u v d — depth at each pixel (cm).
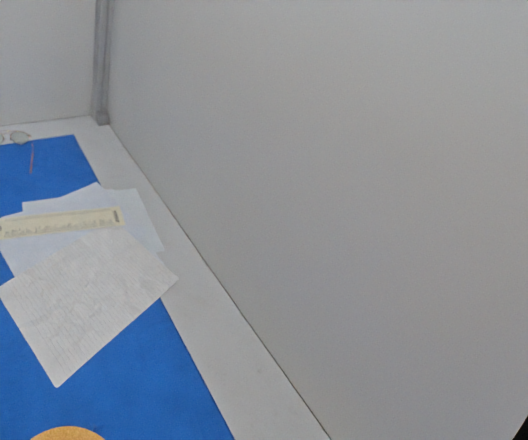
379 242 35.3
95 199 79.8
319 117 39.1
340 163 37.7
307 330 46.6
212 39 54.2
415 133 30.7
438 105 28.8
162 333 55.6
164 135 75.4
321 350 45.0
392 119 32.1
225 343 55.3
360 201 36.4
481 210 27.6
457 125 28.0
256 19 45.1
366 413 40.7
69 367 50.0
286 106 43.1
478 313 29.0
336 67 36.2
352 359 40.9
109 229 72.6
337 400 44.2
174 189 75.5
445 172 29.2
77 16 90.4
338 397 43.9
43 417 45.0
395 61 31.1
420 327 33.3
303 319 46.9
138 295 60.7
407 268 33.3
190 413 46.9
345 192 37.7
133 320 56.9
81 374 49.5
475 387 30.1
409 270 33.2
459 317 30.3
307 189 42.4
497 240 27.0
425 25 28.7
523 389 26.9
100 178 86.7
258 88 47.0
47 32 89.9
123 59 89.0
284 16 41.0
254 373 52.1
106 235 71.2
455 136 28.2
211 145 59.6
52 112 106.5
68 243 68.6
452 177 28.8
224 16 50.7
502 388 28.3
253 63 47.0
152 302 59.9
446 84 28.1
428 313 32.5
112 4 88.2
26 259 64.4
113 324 56.0
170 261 67.7
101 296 59.8
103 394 47.7
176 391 48.9
